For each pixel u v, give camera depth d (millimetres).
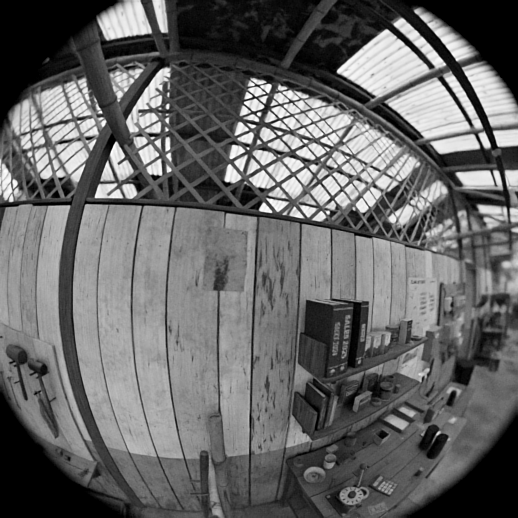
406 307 1094
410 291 1120
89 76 236
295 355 799
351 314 654
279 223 829
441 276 1371
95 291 548
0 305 277
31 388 276
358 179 2364
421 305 1173
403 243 1139
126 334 574
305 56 905
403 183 1330
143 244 638
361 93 1148
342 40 646
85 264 541
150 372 583
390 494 257
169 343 629
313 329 728
